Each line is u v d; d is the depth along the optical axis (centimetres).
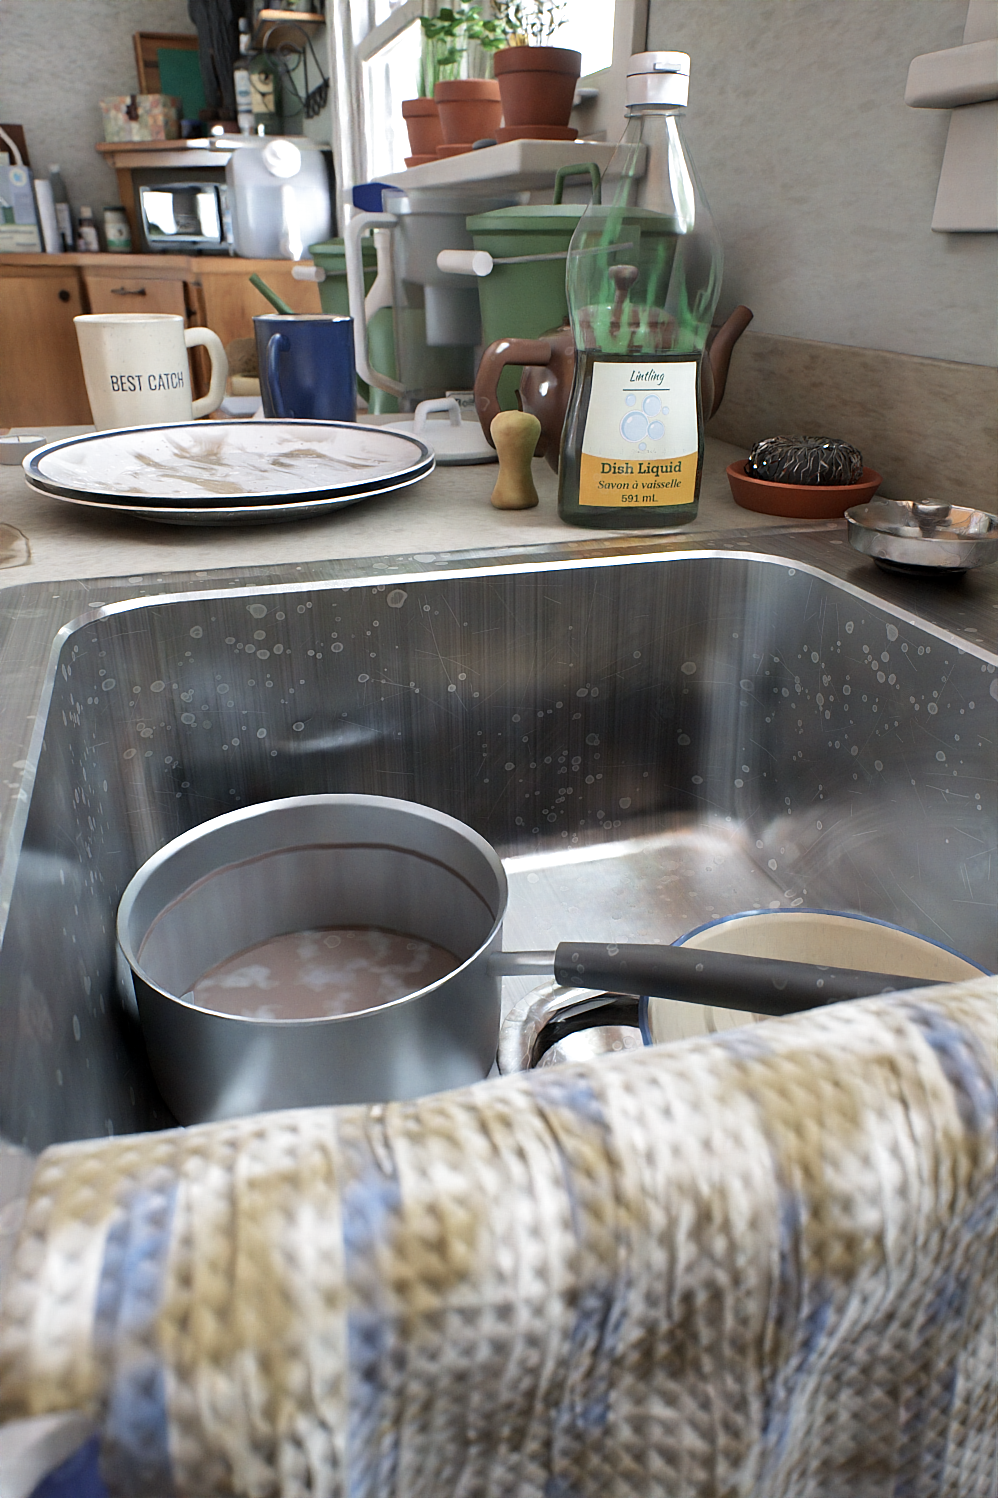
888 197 66.7
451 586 51.6
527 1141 18.1
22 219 304.9
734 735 58.7
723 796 60.3
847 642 50.3
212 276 244.5
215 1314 15.2
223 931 50.2
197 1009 36.1
